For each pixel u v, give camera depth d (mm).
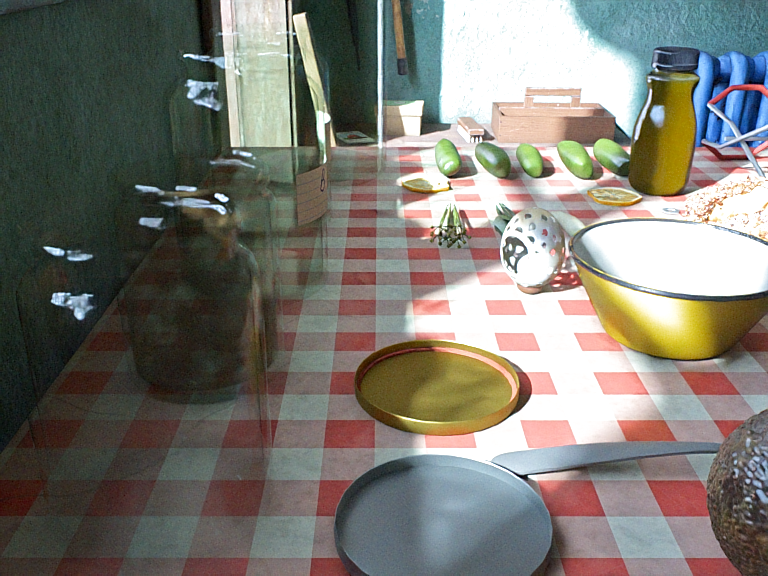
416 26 2211
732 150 941
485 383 441
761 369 460
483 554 318
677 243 535
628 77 2267
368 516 339
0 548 324
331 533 332
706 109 2131
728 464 275
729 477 273
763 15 2201
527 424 408
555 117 2055
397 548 321
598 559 319
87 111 588
